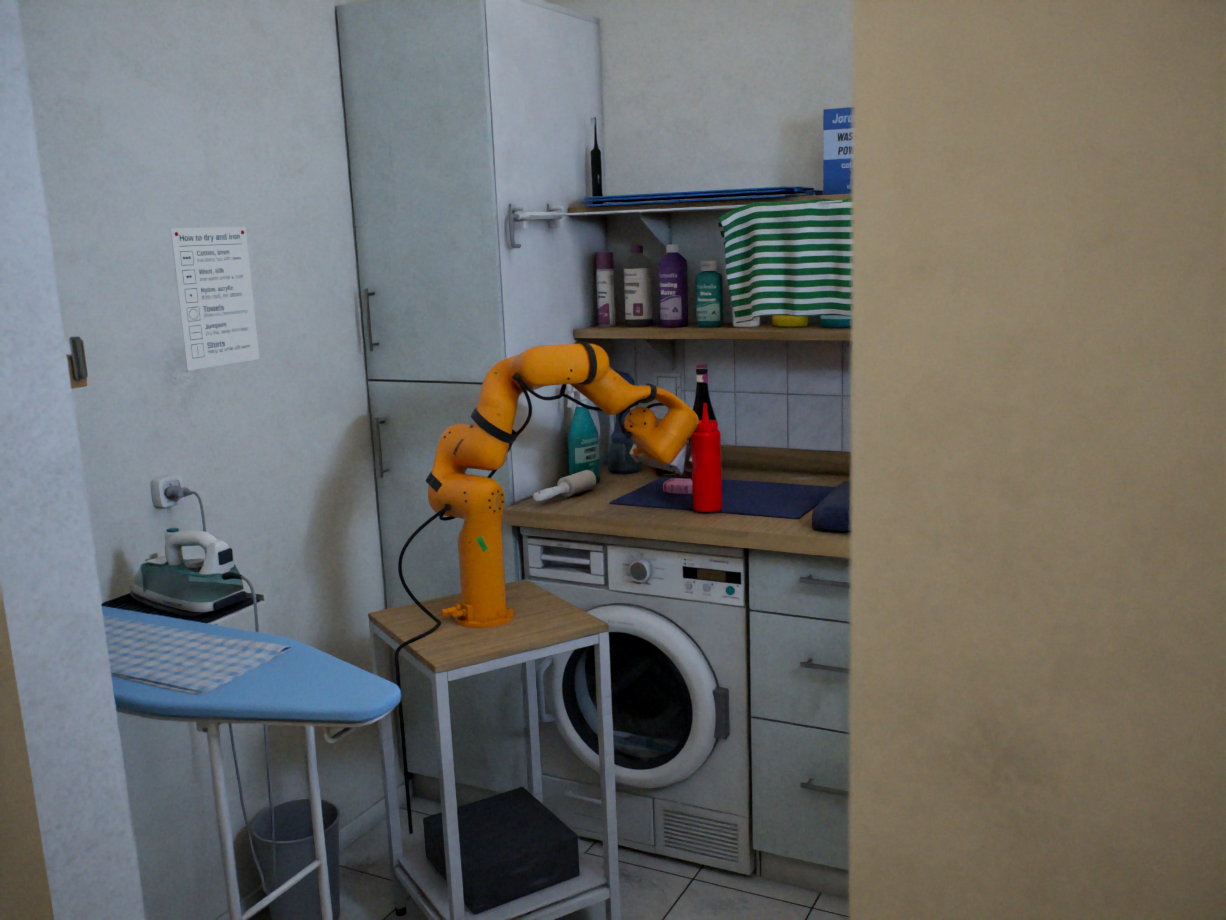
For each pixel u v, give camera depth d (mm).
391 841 2589
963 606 758
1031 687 748
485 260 2675
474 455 2354
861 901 838
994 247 703
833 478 2939
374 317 2858
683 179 3024
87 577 1334
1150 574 700
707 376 2890
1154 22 640
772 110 2878
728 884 2714
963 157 700
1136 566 703
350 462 2880
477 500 2320
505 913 2378
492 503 2335
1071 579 723
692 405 3142
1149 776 725
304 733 1871
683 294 2951
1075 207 678
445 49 2609
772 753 2595
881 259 736
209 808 2522
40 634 1283
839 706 2496
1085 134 667
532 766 2758
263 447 2604
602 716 2399
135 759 2331
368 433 2937
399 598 3010
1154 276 666
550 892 2448
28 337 1248
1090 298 684
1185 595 694
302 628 2757
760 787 2628
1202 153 642
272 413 2623
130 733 2316
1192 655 699
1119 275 674
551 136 2851
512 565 2820
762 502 2702
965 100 693
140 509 2305
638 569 2645
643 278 2984
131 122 2230
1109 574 711
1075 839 755
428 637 2327
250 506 2578
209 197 2418
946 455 742
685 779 2737
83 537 1326
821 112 2824
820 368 2955
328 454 2804
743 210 2466
